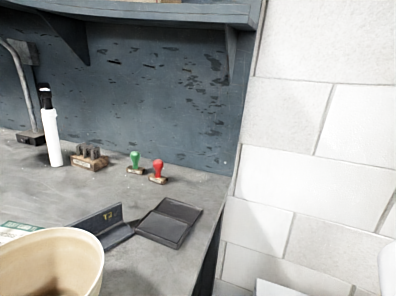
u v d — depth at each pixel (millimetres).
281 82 655
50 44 827
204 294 951
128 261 460
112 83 804
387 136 625
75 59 818
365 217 715
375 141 636
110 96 825
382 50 572
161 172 784
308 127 674
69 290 389
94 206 603
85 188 673
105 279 425
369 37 570
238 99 684
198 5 473
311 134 678
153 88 760
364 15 561
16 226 530
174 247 489
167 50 702
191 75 704
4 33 872
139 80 767
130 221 561
